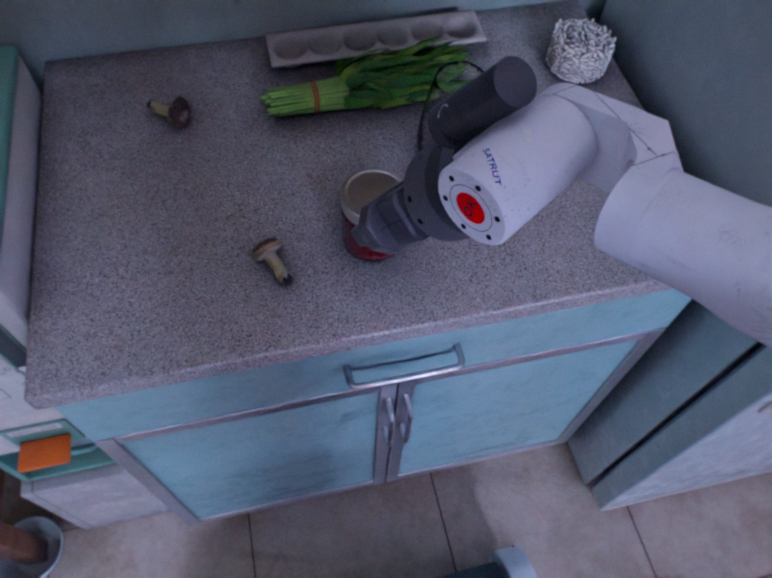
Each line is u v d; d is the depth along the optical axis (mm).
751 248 342
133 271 720
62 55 896
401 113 863
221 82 882
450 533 1348
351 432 1011
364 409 937
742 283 343
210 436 890
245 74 892
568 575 1314
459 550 1332
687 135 837
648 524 1372
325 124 848
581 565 1325
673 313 872
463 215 451
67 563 1295
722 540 1360
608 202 391
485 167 414
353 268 732
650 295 803
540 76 910
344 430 996
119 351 669
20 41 865
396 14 960
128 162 802
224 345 676
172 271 722
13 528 1176
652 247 377
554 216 780
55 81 872
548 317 790
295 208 774
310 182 795
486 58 926
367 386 761
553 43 884
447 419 1065
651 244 377
